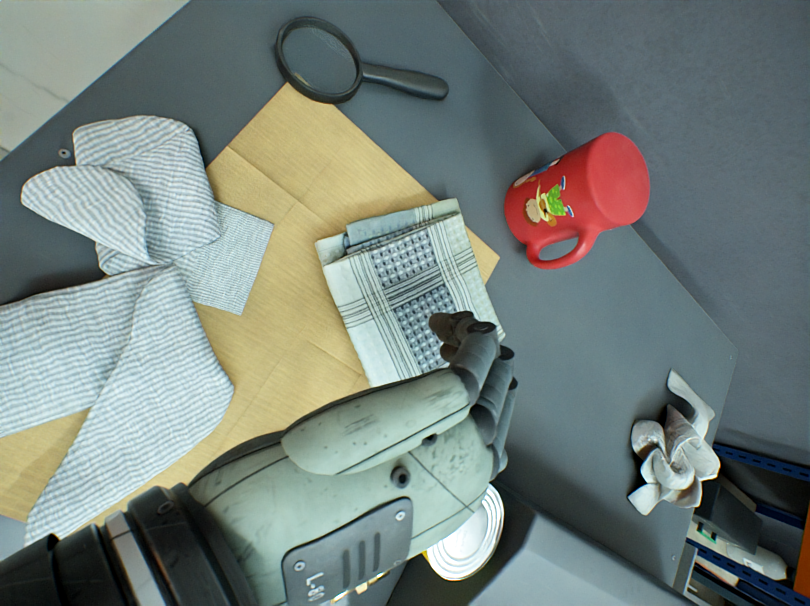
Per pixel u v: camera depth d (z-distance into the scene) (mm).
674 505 549
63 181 248
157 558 75
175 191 273
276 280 316
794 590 984
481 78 432
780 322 678
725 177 505
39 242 253
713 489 1287
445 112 407
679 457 495
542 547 281
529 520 283
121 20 339
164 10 354
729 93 421
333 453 98
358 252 327
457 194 408
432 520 116
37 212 246
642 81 459
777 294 627
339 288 312
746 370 861
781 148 441
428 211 368
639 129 512
